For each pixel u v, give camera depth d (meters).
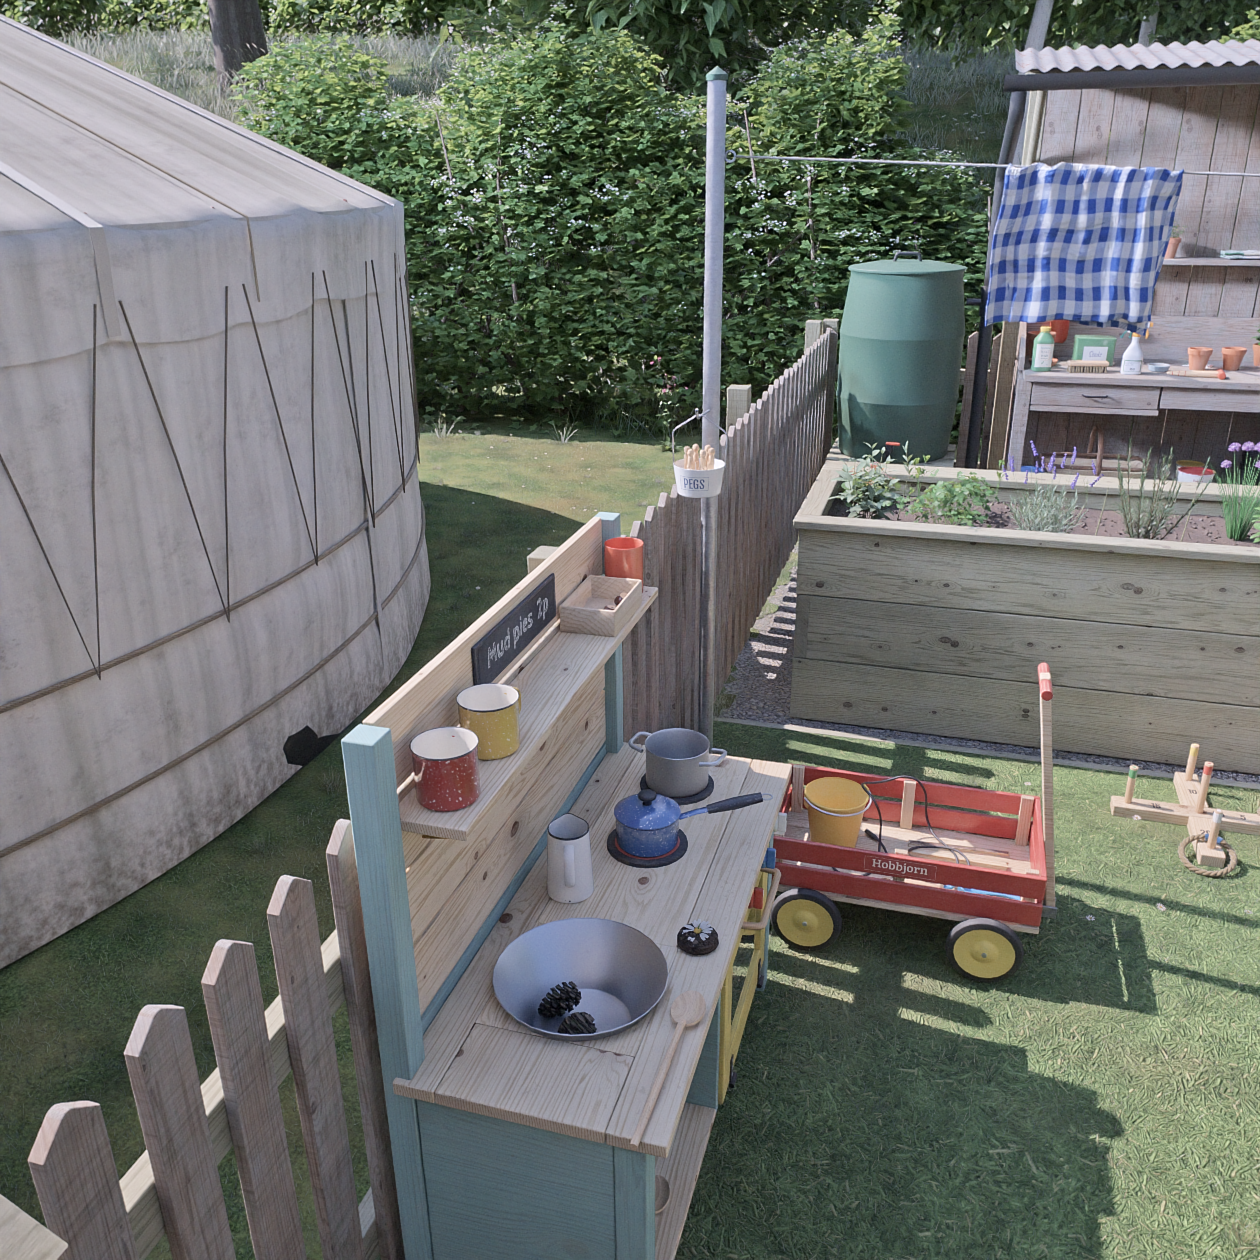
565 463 7.018
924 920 2.705
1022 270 2.467
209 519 2.880
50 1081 2.245
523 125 7.409
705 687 3.076
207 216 2.759
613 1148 1.452
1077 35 20.125
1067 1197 1.973
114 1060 2.303
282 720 3.294
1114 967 2.539
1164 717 3.352
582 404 8.062
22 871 2.557
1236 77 4.056
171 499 2.748
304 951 1.332
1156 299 5.201
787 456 4.758
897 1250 1.879
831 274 6.962
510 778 1.506
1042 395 4.950
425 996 1.588
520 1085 1.499
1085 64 4.409
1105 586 3.259
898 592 3.448
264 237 2.925
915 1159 2.052
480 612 4.642
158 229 2.593
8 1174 2.042
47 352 2.364
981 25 11.250
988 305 2.513
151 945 2.648
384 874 1.383
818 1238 1.902
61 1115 0.972
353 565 3.619
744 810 2.140
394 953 1.429
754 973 2.307
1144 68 4.286
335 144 7.802
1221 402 4.756
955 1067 2.261
